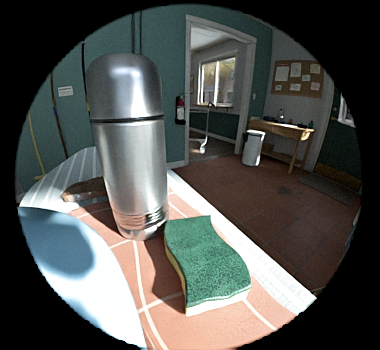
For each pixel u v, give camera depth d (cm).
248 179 229.5
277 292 14.3
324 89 206.1
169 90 206.3
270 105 301.1
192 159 302.3
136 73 12.1
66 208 25.8
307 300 12.9
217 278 13.5
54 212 6.1
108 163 15.1
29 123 134.0
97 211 25.5
